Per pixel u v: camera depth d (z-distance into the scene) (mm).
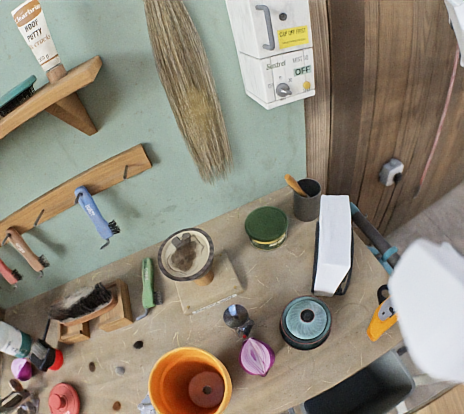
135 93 437
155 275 659
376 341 429
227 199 717
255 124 584
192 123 484
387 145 852
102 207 579
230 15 387
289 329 440
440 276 95
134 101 447
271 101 441
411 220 1518
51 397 412
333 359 431
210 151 555
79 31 318
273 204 736
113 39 353
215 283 589
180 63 399
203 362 429
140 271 678
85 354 532
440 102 803
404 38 546
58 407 396
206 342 514
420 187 1162
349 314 484
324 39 498
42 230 546
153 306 590
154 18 340
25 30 233
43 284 666
